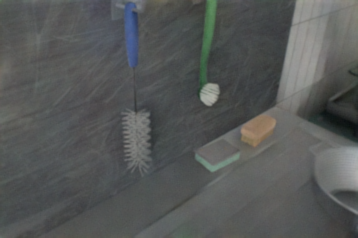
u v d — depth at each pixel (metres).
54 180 0.677
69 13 0.565
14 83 0.548
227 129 1.051
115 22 0.632
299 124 1.121
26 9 0.517
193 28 0.778
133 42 0.612
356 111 1.193
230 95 0.989
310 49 1.242
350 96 1.366
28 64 0.552
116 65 0.671
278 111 1.184
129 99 0.729
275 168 0.940
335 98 1.269
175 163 0.925
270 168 0.939
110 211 0.774
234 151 0.931
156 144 0.848
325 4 1.185
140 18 0.667
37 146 0.621
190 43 0.790
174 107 0.840
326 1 1.182
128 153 0.792
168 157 0.902
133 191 0.830
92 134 0.698
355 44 1.531
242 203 0.820
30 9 0.521
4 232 0.645
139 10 0.575
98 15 0.603
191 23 0.767
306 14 1.122
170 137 0.875
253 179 0.899
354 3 1.349
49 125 0.621
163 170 0.899
